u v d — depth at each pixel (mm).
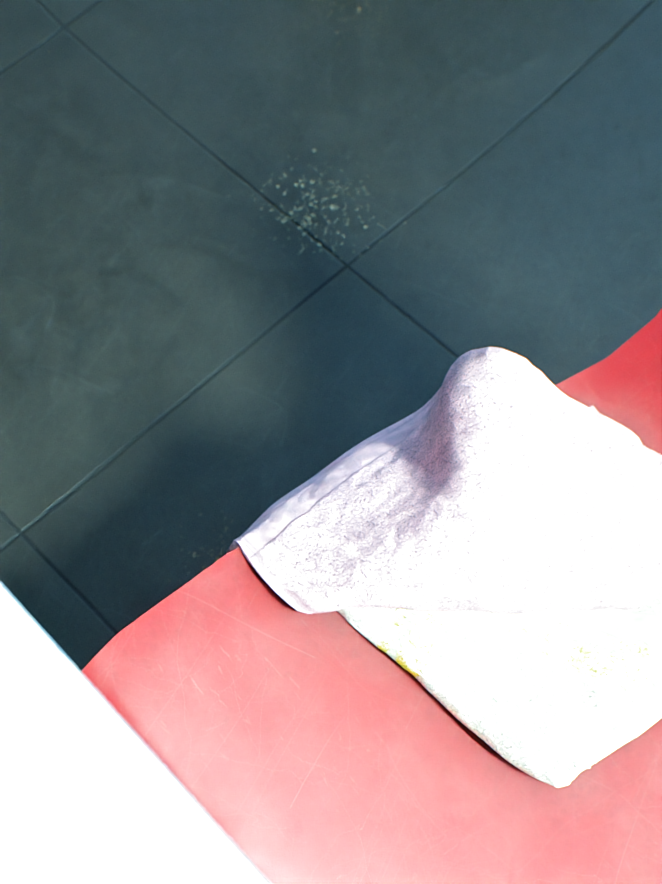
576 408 423
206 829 156
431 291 1085
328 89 1186
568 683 441
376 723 466
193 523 991
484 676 447
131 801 156
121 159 1151
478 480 407
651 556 433
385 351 1059
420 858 445
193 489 1004
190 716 456
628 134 1153
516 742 440
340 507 464
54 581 969
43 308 1080
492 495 405
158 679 458
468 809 455
